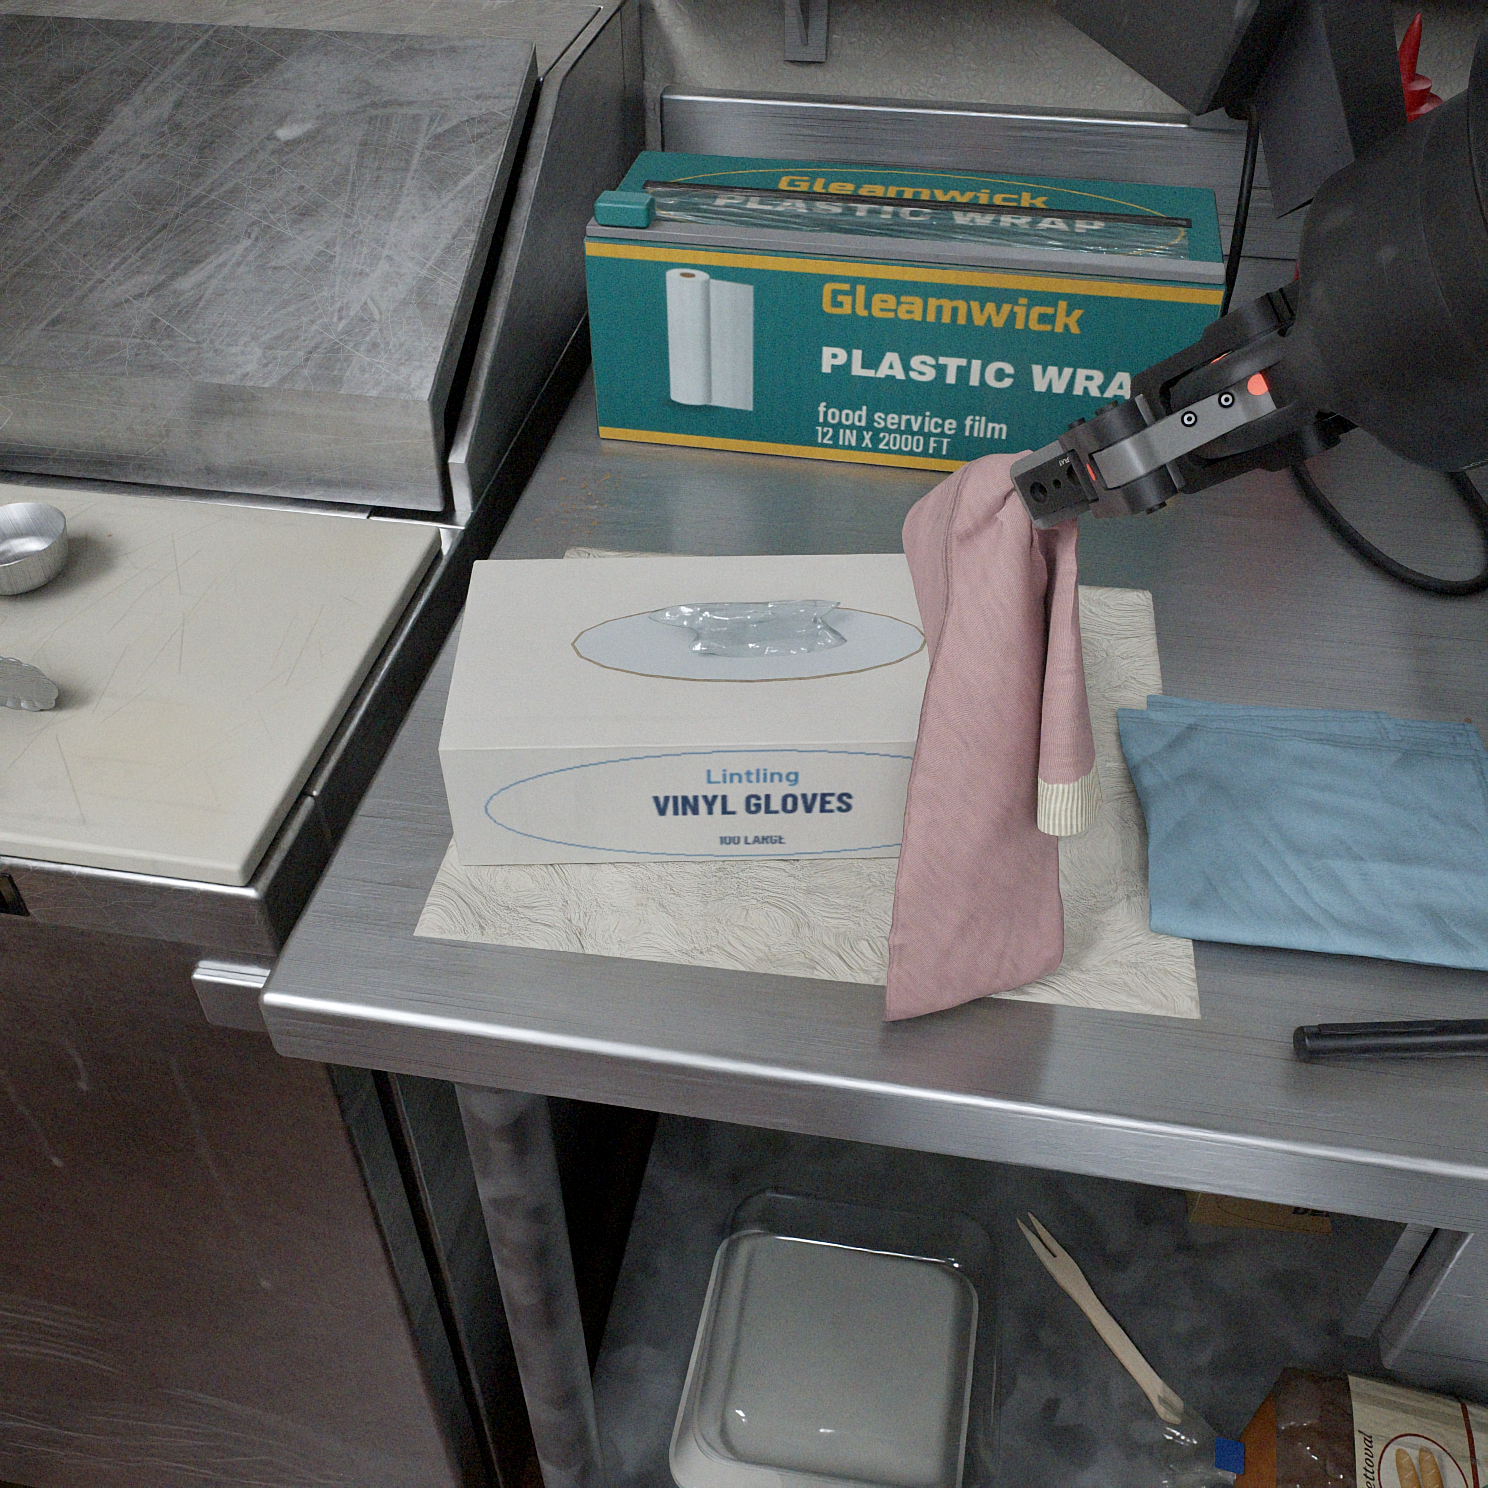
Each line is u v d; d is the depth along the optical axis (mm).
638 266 778
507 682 585
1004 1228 1235
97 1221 826
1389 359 303
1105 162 1008
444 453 773
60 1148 777
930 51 1010
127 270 796
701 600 626
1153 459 335
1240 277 1011
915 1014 532
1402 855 597
